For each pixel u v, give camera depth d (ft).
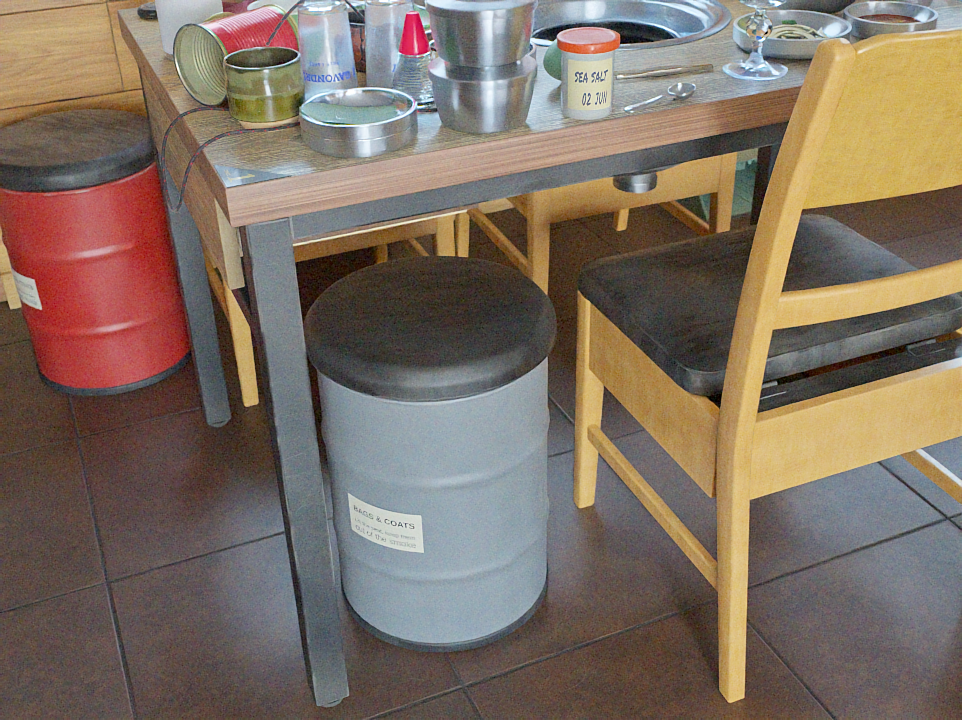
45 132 6.501
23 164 6.089
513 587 4.909
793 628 4.999
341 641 4.516
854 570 5.306
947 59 3.246
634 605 5.150
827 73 3.198
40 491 6.010
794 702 4.643
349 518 4.771
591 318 5.128
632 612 5.112
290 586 5.324
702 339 4.493
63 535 5.692
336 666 4.569
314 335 4.444
